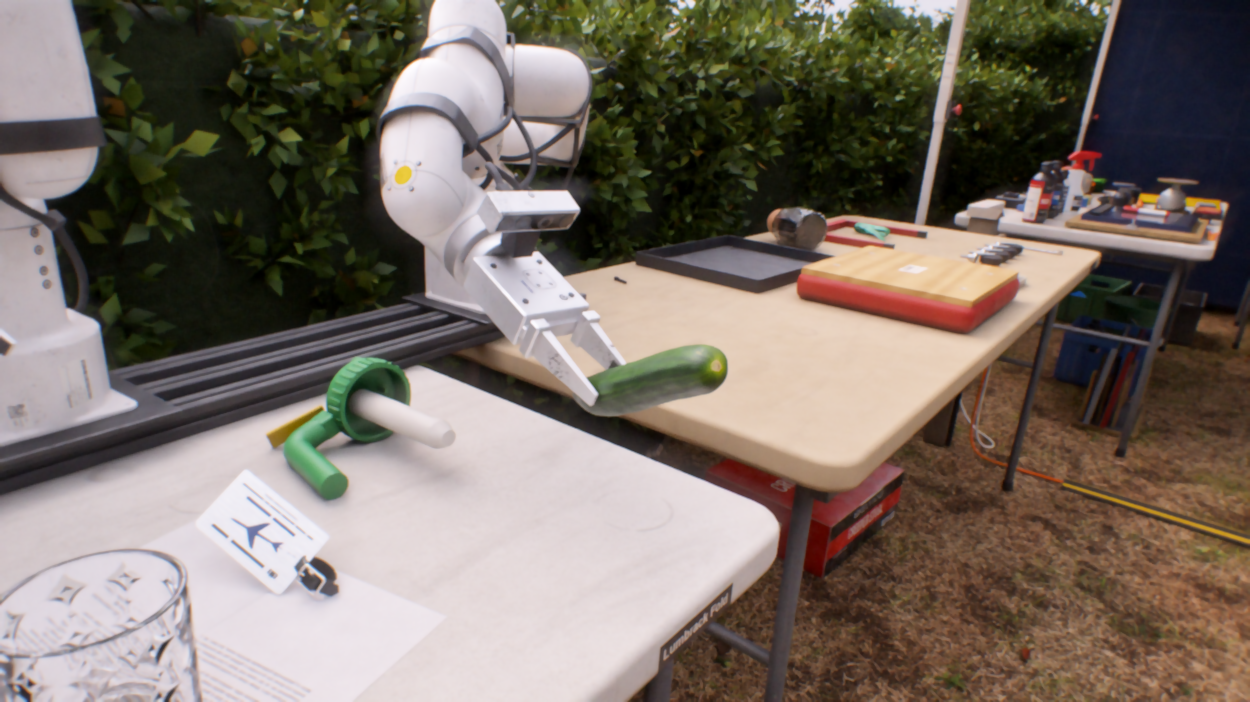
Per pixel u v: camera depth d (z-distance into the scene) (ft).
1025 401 7.376
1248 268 14.689
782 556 6.263
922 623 5.613
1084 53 16.221
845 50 8.697
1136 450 8.830
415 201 2.127
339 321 3.379
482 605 1.765
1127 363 8.898
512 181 2.261
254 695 1.477
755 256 5.800
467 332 3.405
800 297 4.713
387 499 2.179
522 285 2.149
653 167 6.365
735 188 7.930
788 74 8.126
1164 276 15.513
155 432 2.396
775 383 3.259
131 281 3.653
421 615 1.719
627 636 1.695
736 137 7.118
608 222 6.232
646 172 5.864
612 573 1.911
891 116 10.494
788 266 5.523
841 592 5.918
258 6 5.330
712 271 4.904
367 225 4.582
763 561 2.103
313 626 1.666
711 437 2.843
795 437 2.749
